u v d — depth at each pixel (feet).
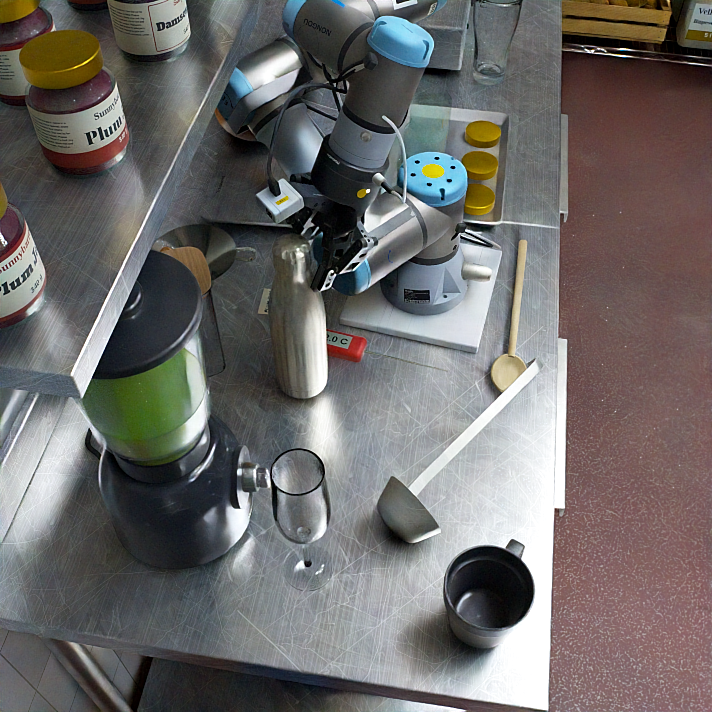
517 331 3.848
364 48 2.623
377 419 3.592
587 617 6.060
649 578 6.247
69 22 2.789
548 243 4.275
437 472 3.416
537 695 2.861
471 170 4.547
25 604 3.068
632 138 9.651
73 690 4.235
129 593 3.098
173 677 5.087
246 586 3.117
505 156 4.625
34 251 1.885
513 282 4.102
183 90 2.525
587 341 7.713
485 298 3.968
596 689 5.732
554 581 6.239
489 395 3.671
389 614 3.048
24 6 2.261
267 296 4.043
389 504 3.084
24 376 1.873
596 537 6.465
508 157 4.718
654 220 8.758
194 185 4.569
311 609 3.060
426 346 3.847
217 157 4.723
